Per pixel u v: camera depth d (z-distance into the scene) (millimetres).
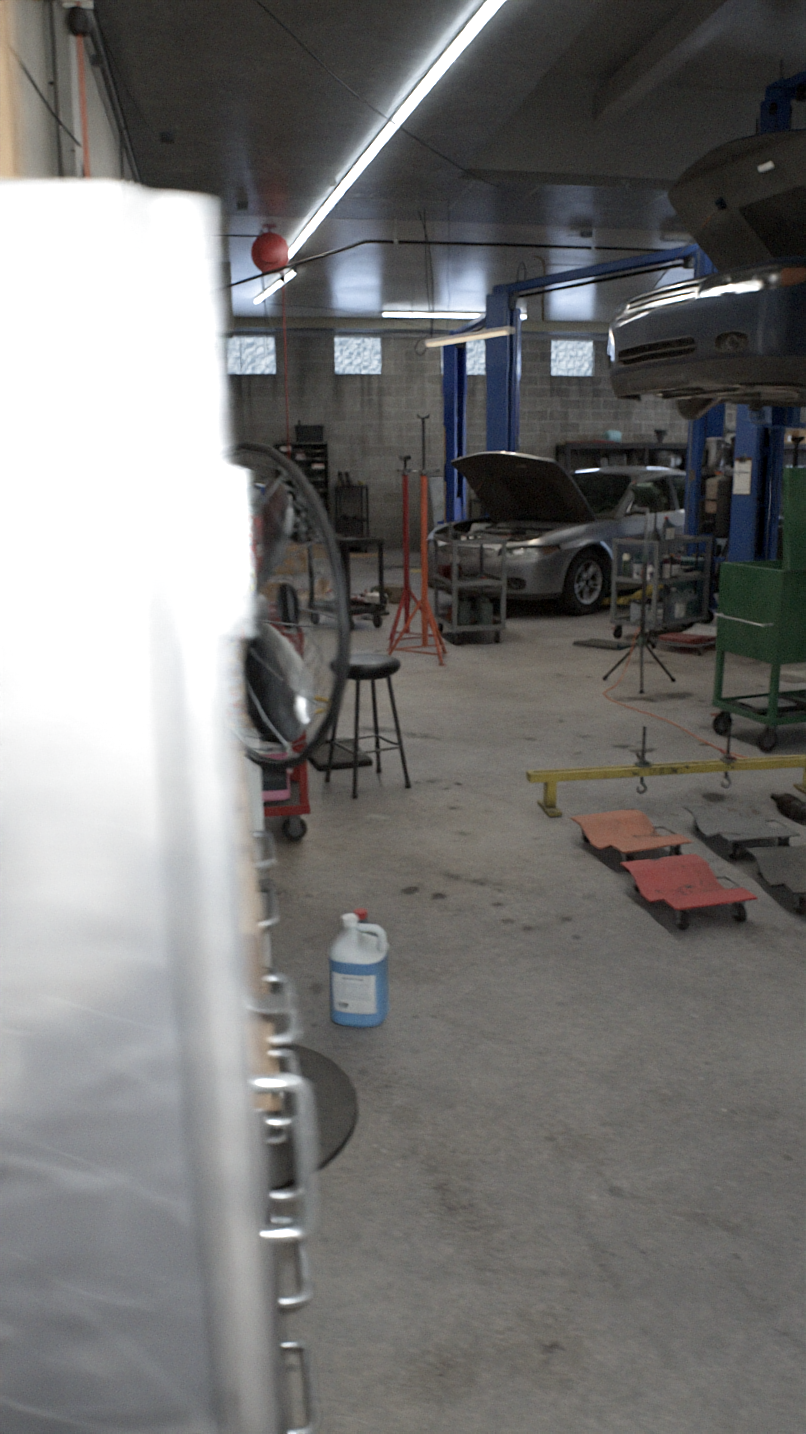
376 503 17792
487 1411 1548
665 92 8689
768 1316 1716
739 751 5192
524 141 8582
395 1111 2316
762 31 7504
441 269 12573
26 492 277
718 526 9118
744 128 8887
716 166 6355
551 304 15400
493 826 4158
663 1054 2526
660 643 8339
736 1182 2058
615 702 6291
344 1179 2090
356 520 17019
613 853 3852
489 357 11923
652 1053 2531
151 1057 326
